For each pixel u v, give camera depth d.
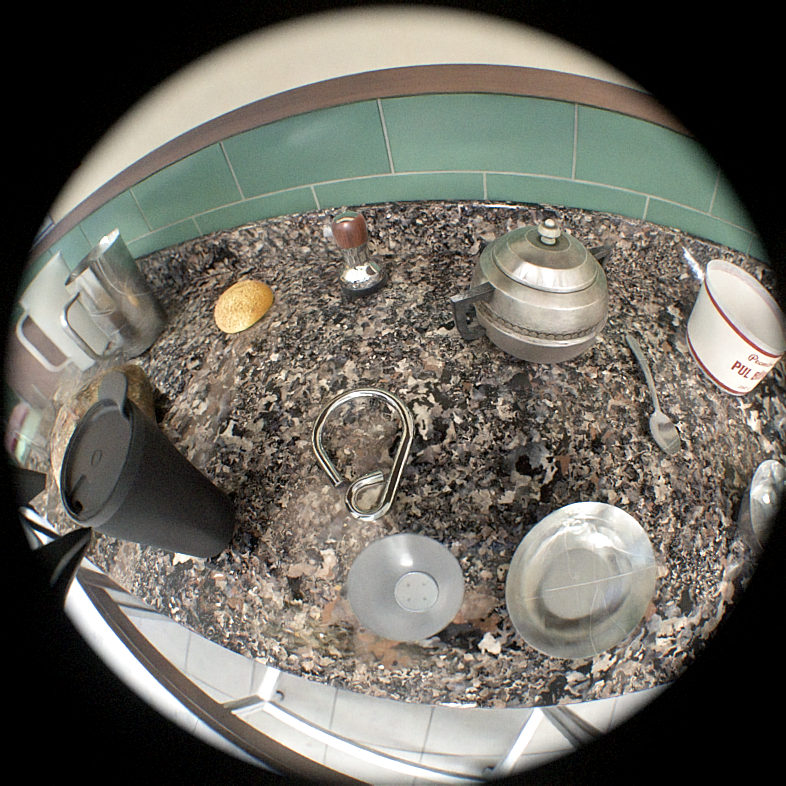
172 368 0.371
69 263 0.474
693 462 0.218
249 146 0.313
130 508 0.143
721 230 0.265
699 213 0.264
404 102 0.262
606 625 0.162
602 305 0.240
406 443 0.263
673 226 0.297
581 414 0.263
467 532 0.229
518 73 0.205
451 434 0.273
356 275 0.356
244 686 0.821
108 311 0.327
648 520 0.204
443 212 0.351
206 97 0.244
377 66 0.227
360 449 0.277
